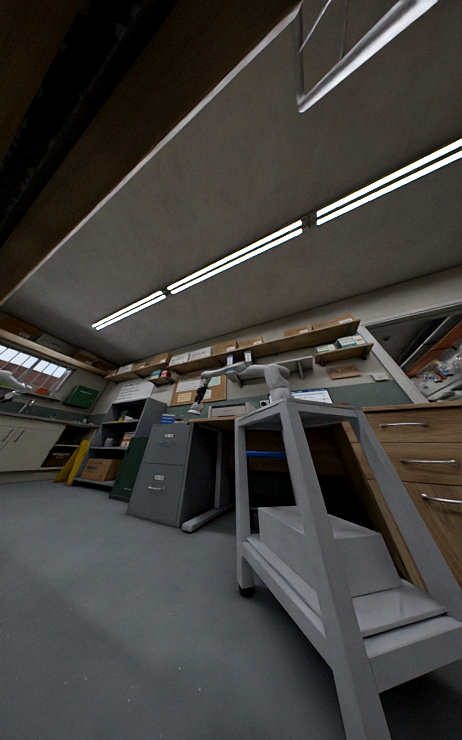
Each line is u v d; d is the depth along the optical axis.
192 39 0.129
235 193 1.245
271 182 1.190
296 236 1.477
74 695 0.261
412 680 0.293
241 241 1.524
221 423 1.155
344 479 1.101
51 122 0.146
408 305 1.632
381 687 0.215
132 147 0.175
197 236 1.500
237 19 0.122
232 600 0.441
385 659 0.231
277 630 0.369
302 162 1.105
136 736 0.226
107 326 2.626
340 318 1.596
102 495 1.421
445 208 1.284
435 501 0.532
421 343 3.094
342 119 0.960
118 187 0.210
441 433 0.614
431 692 0.279
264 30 0.125
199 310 2.275
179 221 1.406
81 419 2.936
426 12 0.725
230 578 0.519
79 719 0.238
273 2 0.117
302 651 0.331
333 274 1.772
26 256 0.278
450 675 0.302
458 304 1.434
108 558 0.596
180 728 0.234
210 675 0.291
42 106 0.139
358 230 1.424
